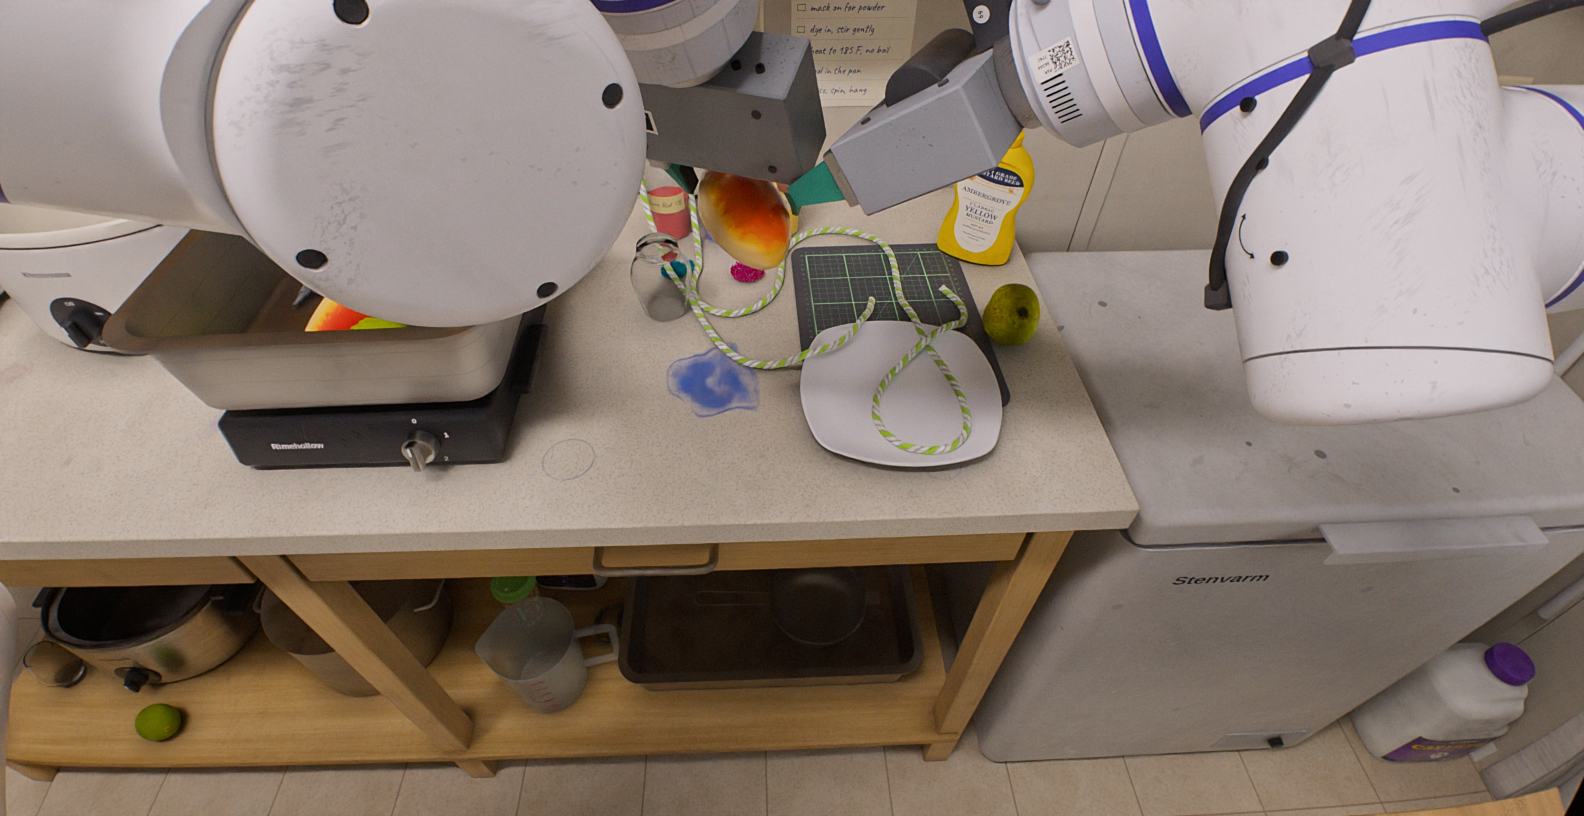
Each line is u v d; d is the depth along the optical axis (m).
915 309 0.859
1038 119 0.378
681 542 0.673
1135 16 0.303
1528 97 0.265
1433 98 0.244
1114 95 0.329
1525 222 0.246
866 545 0.764
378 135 0.151
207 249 0.669
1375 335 0.252
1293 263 0.271
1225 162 0.296
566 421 0.739
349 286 0.169
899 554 0.780
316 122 0.144
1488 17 0.257
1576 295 0.276
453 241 0.175
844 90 0.969
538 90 0.162
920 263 0.924
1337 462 0.761
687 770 1.326
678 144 0.472
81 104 0.130
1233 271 0.303
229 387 0.613
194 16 0.130
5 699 0.423
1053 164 1.061
